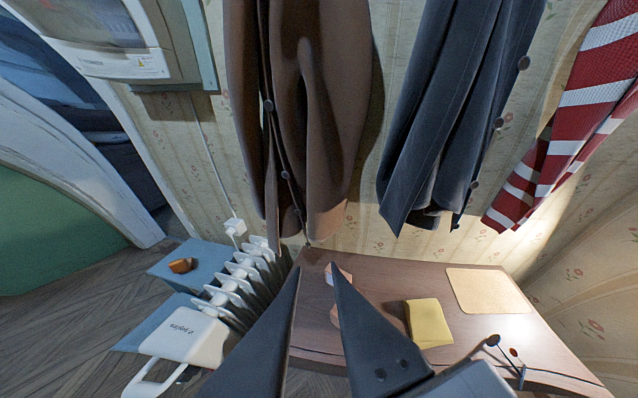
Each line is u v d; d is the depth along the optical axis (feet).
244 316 1.543
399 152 1.118
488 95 0.618
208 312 1.099
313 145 0.829
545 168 0.861
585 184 1.231
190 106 1.274
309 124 0.798
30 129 1.938
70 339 1.844
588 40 0.639
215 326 0.988
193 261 1.808
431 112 0.661
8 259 2.166
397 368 0.173
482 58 0.577
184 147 1.504
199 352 0.852
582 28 0.763
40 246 2.282
